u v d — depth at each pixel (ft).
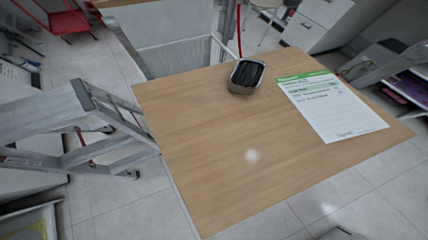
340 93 0.800
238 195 0.550
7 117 1.182
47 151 2.845
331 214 2.948
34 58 4.848
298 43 4.813
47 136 3.019
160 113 0.713
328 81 0.840
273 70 0.880
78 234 2.680
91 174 2.024
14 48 5.056
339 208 3.006
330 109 0.747
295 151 0.640
